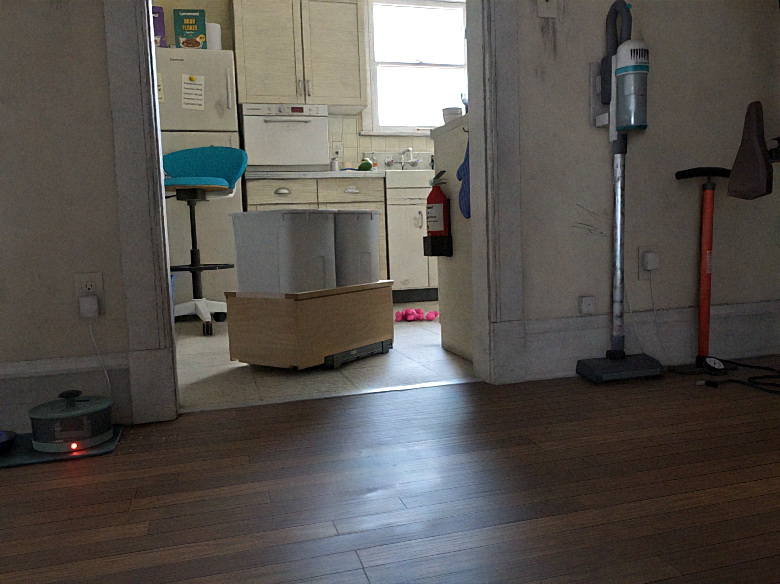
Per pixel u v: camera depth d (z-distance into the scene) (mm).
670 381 1982
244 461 1408
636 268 2151
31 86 1614
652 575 890
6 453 1511
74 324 1688
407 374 2218
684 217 2187
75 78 1640
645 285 2167
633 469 1279
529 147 2006
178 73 3785
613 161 2093
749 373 2048
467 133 2305
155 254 1707
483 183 1988
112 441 1573
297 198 4180
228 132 3952
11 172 1618
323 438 1548
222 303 3575
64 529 1103
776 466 1267
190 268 3354
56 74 1627
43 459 1447
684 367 2102
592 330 2110
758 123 1786
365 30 4787
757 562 914
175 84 3786
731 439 1434
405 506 1145
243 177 4235
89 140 1661
